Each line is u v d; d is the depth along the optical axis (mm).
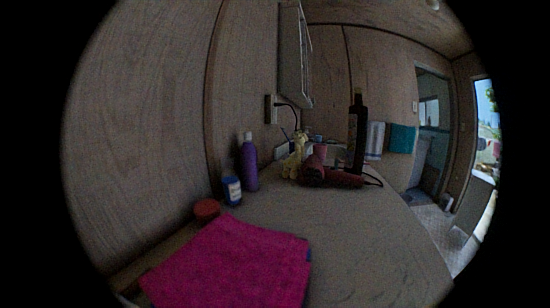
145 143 112
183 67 148
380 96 939
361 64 928
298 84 550
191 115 192
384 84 889
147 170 115
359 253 123
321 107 1180
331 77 1075
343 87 1059
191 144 200
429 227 509
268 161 564
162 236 118
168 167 153
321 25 933
